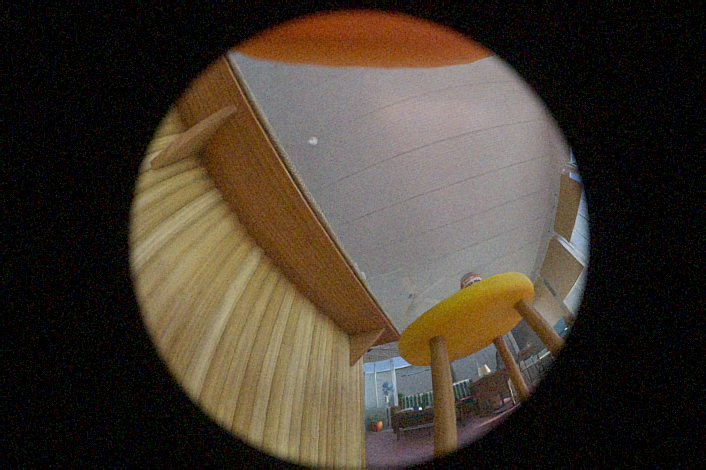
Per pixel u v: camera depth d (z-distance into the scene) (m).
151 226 0.162
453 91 1.330
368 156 1.954
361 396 0.583
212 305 0.255
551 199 1.745
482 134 1.573
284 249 0.473
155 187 0.172
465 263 2.837
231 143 0.299
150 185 0.162
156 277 0.154
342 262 0.500
